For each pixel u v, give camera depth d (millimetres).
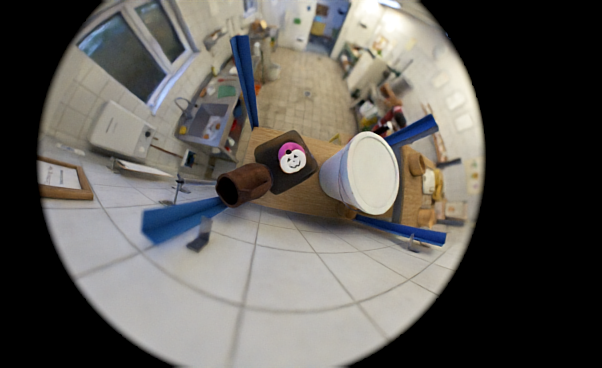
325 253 192
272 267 139
